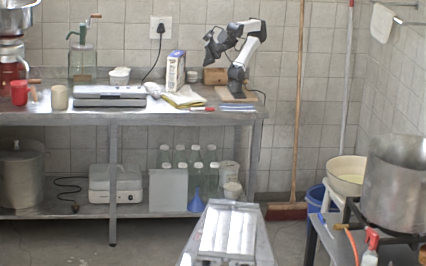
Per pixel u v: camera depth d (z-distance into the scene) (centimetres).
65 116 365.8
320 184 431.5
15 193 389.9
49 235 409.6
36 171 392.0
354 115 452.8
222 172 429.8
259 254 302.1
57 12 399.3
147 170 445.7
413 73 376.5
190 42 418.1
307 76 437.6
